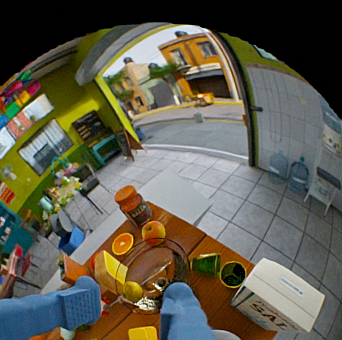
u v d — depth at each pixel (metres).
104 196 2.722
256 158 1.529
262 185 1.435
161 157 2.749
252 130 1.207
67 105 2.250
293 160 1.035
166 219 0.421
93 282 0.100
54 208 1.718
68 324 0.068
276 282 0.104
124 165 3.275
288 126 0.746
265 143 1.215
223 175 1.778
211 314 0.247
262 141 1.228
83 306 0.085
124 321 0.304
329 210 0.824
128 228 0.464
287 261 0.928
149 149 3.315
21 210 3.057
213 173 1.874
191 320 0.054
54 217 1.695
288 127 0.756
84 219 2.570
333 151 0.316
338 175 0.502
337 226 0.698
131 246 0.410
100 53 0.624
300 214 1.038
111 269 0.275
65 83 1.636
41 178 3.091
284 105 0.555
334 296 0.489
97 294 0.100
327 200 0.751
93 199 2.880
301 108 0.393
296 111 0.488
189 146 2.629
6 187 2.360
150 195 0.767
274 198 1.279
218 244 0.319
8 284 1.524
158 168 2.504
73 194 1.818
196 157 2.276
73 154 3.376
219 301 0.254
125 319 0.307
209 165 2.013
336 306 0.426
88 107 2.687
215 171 1.884
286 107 0.557
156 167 2.556
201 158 2.205
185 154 2.474
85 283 0.095
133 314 0.306
